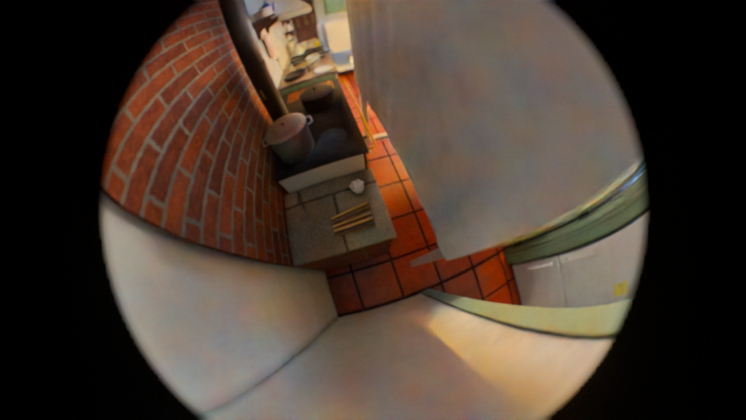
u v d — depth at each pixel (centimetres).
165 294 11.7
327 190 100.7
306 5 71.5
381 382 26.2
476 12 8.9
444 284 136.4
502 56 12.0
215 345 18.7
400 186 174.4
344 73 284.7
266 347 37.5
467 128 28.2
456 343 34.4
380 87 64.2
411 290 136.5
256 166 71.5
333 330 87.9
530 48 7.0
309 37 284.3
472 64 17.9
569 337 7.7
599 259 29.9
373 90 75.7
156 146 12.9
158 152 14.0
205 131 33.7
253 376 22.8
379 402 18.1
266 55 89.1
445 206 50.6
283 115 87.6
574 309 11.8
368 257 138.9
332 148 92.7
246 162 62.2
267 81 62.3
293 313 67.6
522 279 115.6
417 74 35.9
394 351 43.4
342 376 31.7
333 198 98.5
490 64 14.9
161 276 12.5
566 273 61.4
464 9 10.0
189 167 27.1
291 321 62.3
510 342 21.1
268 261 62.6
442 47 21.6
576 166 9.0
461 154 34.0
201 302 22.5
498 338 25.7
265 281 57.8
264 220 69.3
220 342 21.1
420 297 118.6
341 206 96.4
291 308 68.1
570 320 10.5
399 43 32.6
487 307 45.4
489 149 25.3
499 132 21.3
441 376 22.1
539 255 91.6
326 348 57.4
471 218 36.4
